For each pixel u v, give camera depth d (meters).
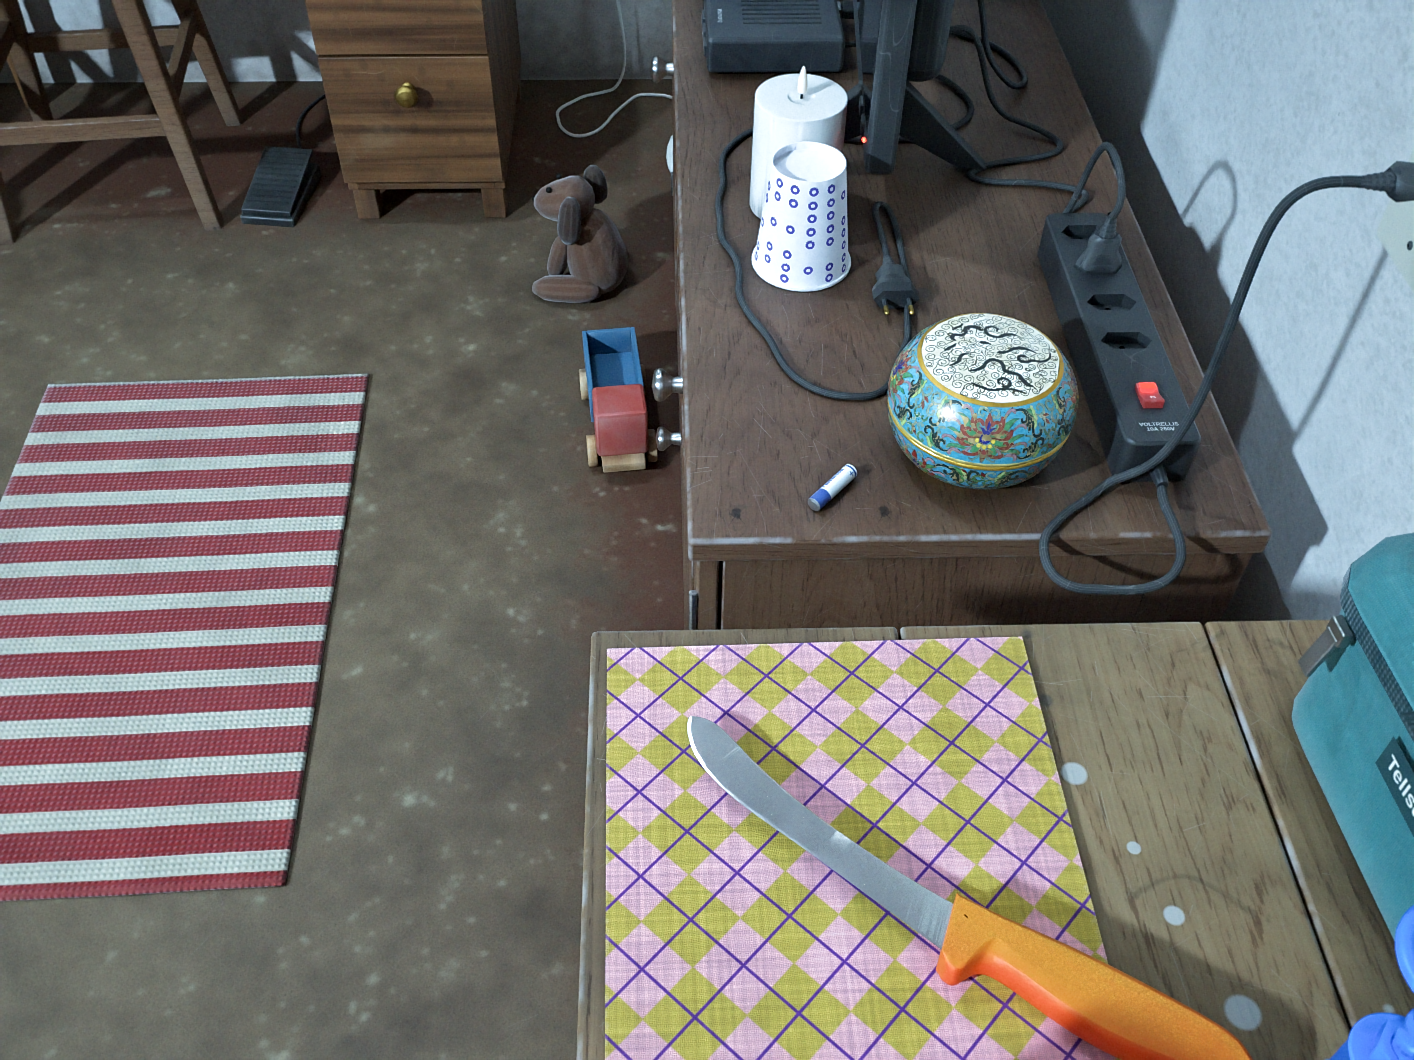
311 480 1.758
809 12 1.274
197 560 1.661
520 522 1.717
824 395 0.956
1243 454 1.066
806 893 0.582
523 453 1.804
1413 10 0.817
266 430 1.822
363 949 1.322
